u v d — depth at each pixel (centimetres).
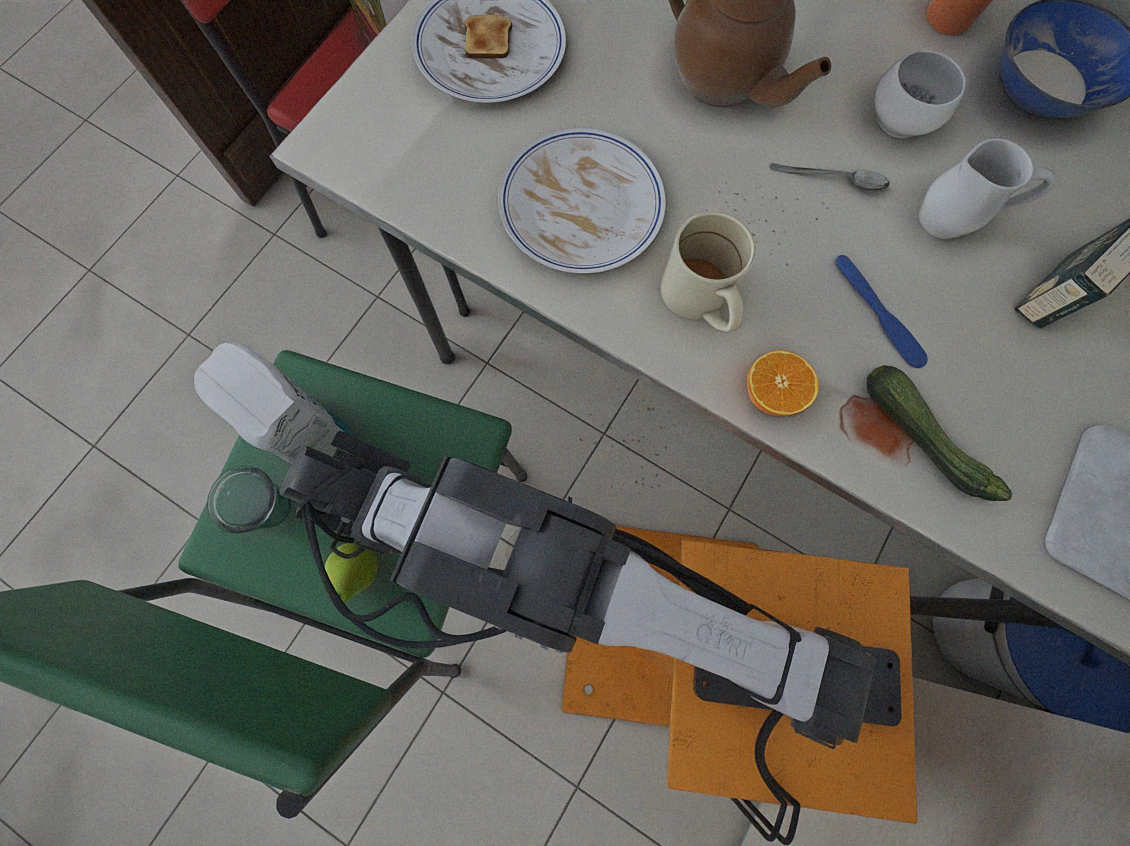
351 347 147.3
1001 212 71.9
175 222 156.5
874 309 68.0
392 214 71.6
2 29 173.2
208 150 136.5
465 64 76.8
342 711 58.6
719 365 66.6
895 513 62.3
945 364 66.7
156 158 161.7
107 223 156.3
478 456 91.8
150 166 161.0
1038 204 72.2
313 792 48.1
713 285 59.4
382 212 71.7
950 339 67.5
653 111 75.7
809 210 71.9
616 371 145.8
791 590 62.7
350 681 66.4
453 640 46.8
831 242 70.8
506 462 106.8
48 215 156.9
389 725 124.9
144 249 154.4
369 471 72.7
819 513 136.8
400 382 144.9
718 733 59.1
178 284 151.7
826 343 67.4
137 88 167.8
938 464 62.4
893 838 75.0
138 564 133.4
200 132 131.8
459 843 119.2
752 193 72.5
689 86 73.7
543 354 147.0
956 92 71.1
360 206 72.0
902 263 70.1
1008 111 75.8
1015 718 68.3
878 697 59.0
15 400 143.5
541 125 75.1
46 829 119.7
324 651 128.7
